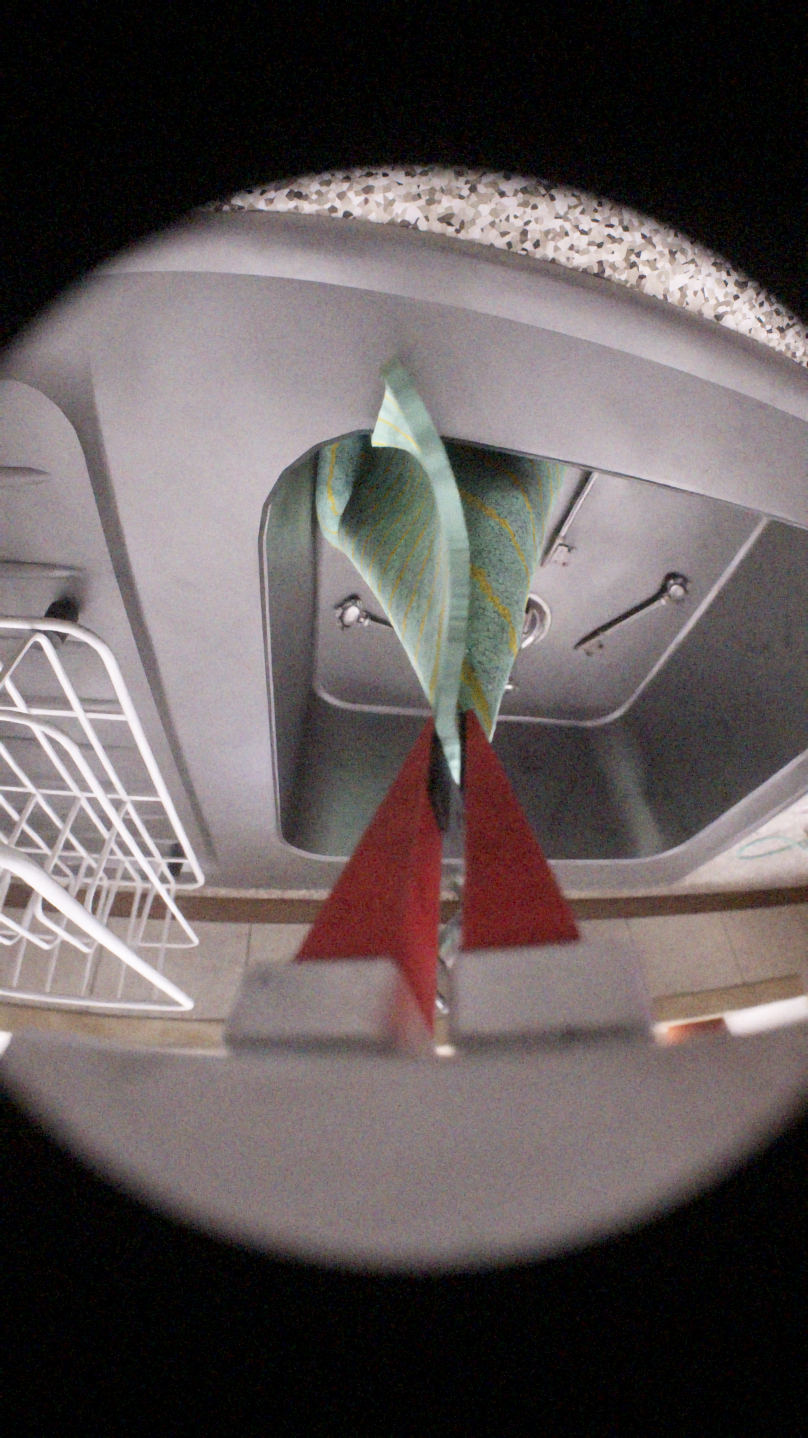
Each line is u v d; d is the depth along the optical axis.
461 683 0.138
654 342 0.136
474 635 0.145
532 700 0.543
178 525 0.178
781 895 0.637
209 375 0.139
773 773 0.373
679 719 0.481
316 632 0.445
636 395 0.150
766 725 0.380
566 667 0.504
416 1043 0.059
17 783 0.321
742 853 0.507
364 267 0.119
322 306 0.127
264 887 0.474
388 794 0.096
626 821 0.515
